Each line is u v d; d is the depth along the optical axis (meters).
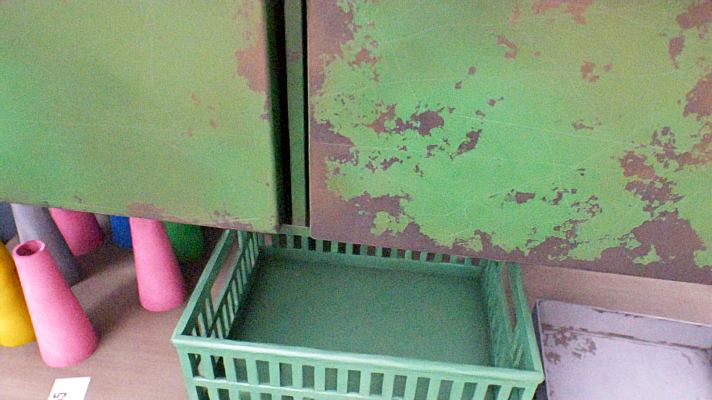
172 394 0.642
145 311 0.746
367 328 0.734
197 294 0.562
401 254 0.874
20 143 0.257
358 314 0.755
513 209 0.245
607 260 0.256
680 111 0.208
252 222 0.269
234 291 0.709
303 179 0.264
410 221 0.256
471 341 0.725
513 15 0.195
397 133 0.229
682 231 0.241
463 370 0.502
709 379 0.696
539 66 0.205
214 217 0.270
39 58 0.229
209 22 0.210
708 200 0.230
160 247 0.702
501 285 0.689
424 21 0.200
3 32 0.224
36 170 0.266
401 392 0.654
